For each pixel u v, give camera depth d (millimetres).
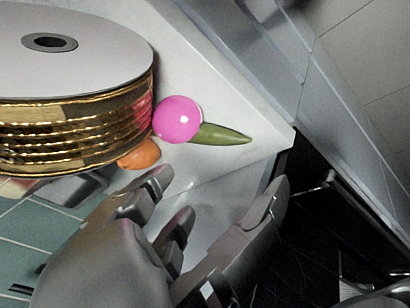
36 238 388
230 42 298
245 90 257
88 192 406
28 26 153
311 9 989
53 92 127
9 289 315
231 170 354
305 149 343
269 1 557
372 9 954
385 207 599
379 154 947
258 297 163
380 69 1136
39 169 164
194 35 223
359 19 988
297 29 683
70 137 154
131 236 94
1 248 355
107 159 196
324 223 290
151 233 373
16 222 378
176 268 142
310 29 882
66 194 419
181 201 402
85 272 77
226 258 95
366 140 812
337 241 298
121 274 77
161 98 266
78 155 170
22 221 384
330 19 1006
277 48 459
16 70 126
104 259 81
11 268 354
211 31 274
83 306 67
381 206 585
